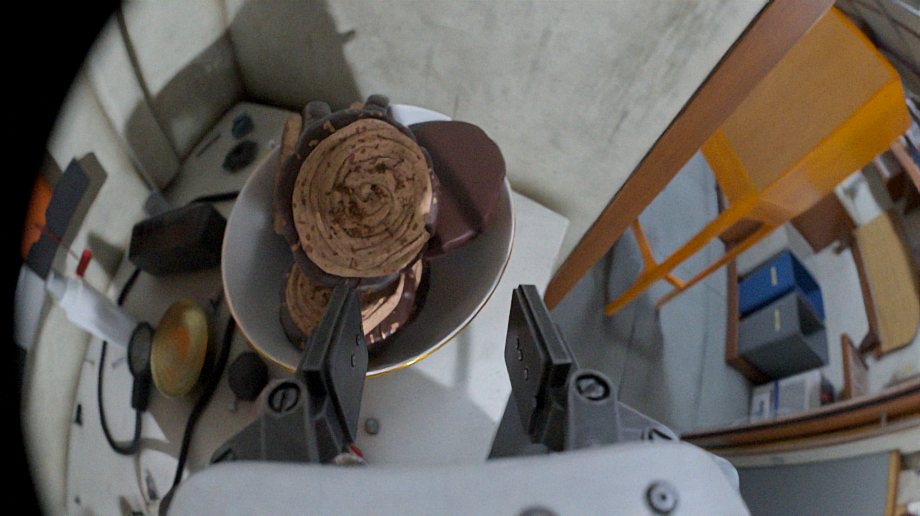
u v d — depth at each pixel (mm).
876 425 510
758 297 1468
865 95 254
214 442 189
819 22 259
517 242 337
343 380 77
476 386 284
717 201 1981
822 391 1082
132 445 130
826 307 1347
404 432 255
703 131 220
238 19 158
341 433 76
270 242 211
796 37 106
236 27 168
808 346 1155
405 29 209
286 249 229
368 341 192
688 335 1504
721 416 1438
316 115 145
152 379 170
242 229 175
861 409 533
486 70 242
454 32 209
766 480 1059
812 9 78
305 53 231
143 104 95
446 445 262
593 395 77
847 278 1212
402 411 259
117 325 132
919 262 688
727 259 1036
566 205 373
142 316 176
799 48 347
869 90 239
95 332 99
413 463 249
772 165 550
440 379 276
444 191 213
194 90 181
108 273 145
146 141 129
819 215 1280
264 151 276
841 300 1237
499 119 292
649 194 308
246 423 208
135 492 123
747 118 570
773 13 101
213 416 195
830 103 345
